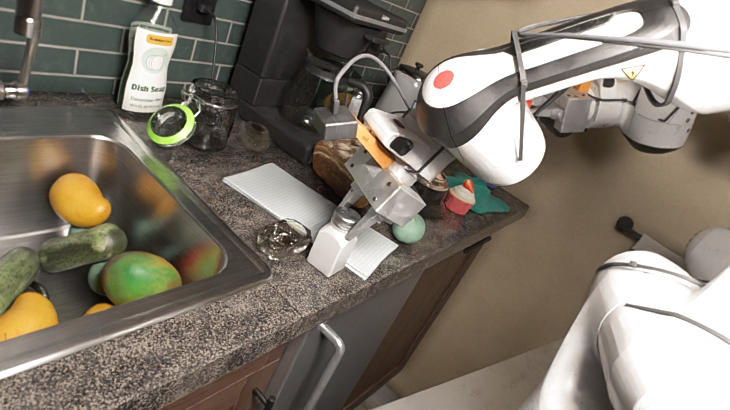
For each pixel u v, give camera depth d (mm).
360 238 798
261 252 660
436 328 1627
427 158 590
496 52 452
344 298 654
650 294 401
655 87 412
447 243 929
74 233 670
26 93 656
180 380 449
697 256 816
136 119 841
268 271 624
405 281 950
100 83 855
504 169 520
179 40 923
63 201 685
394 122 582
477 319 1527
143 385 419
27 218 719
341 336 849
